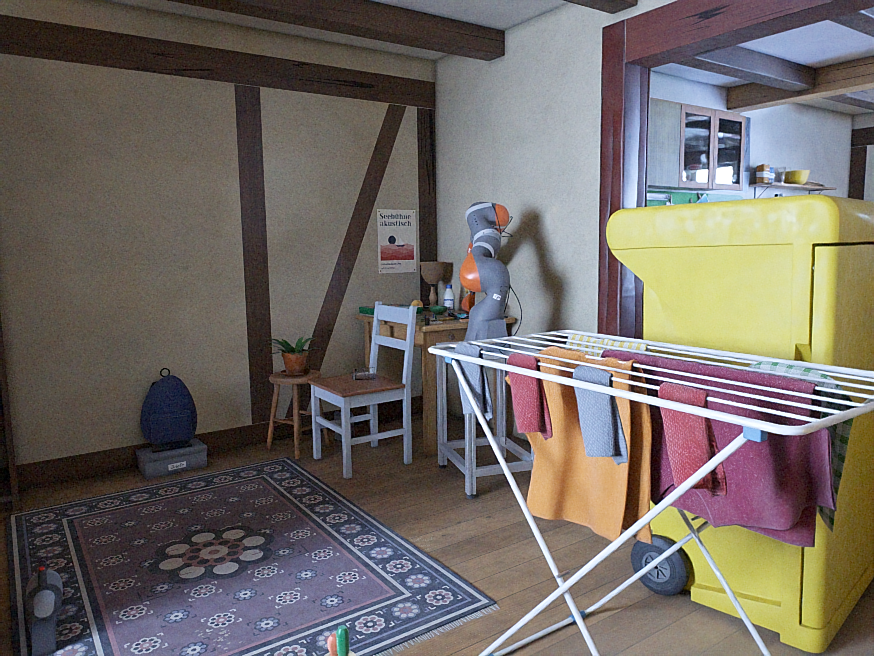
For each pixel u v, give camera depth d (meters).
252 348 3.822
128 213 3.378
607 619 2.042
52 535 2.683
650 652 1.875
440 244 4.480
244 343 3.793
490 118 3.933
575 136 3.384
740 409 1.348
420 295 4.464
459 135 4.201
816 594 1.819
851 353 1.861
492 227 3.287
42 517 2.864
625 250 2.154
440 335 3.611
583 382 1.307
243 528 2.723
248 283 3.772
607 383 1.346
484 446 3.796
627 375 1.488
